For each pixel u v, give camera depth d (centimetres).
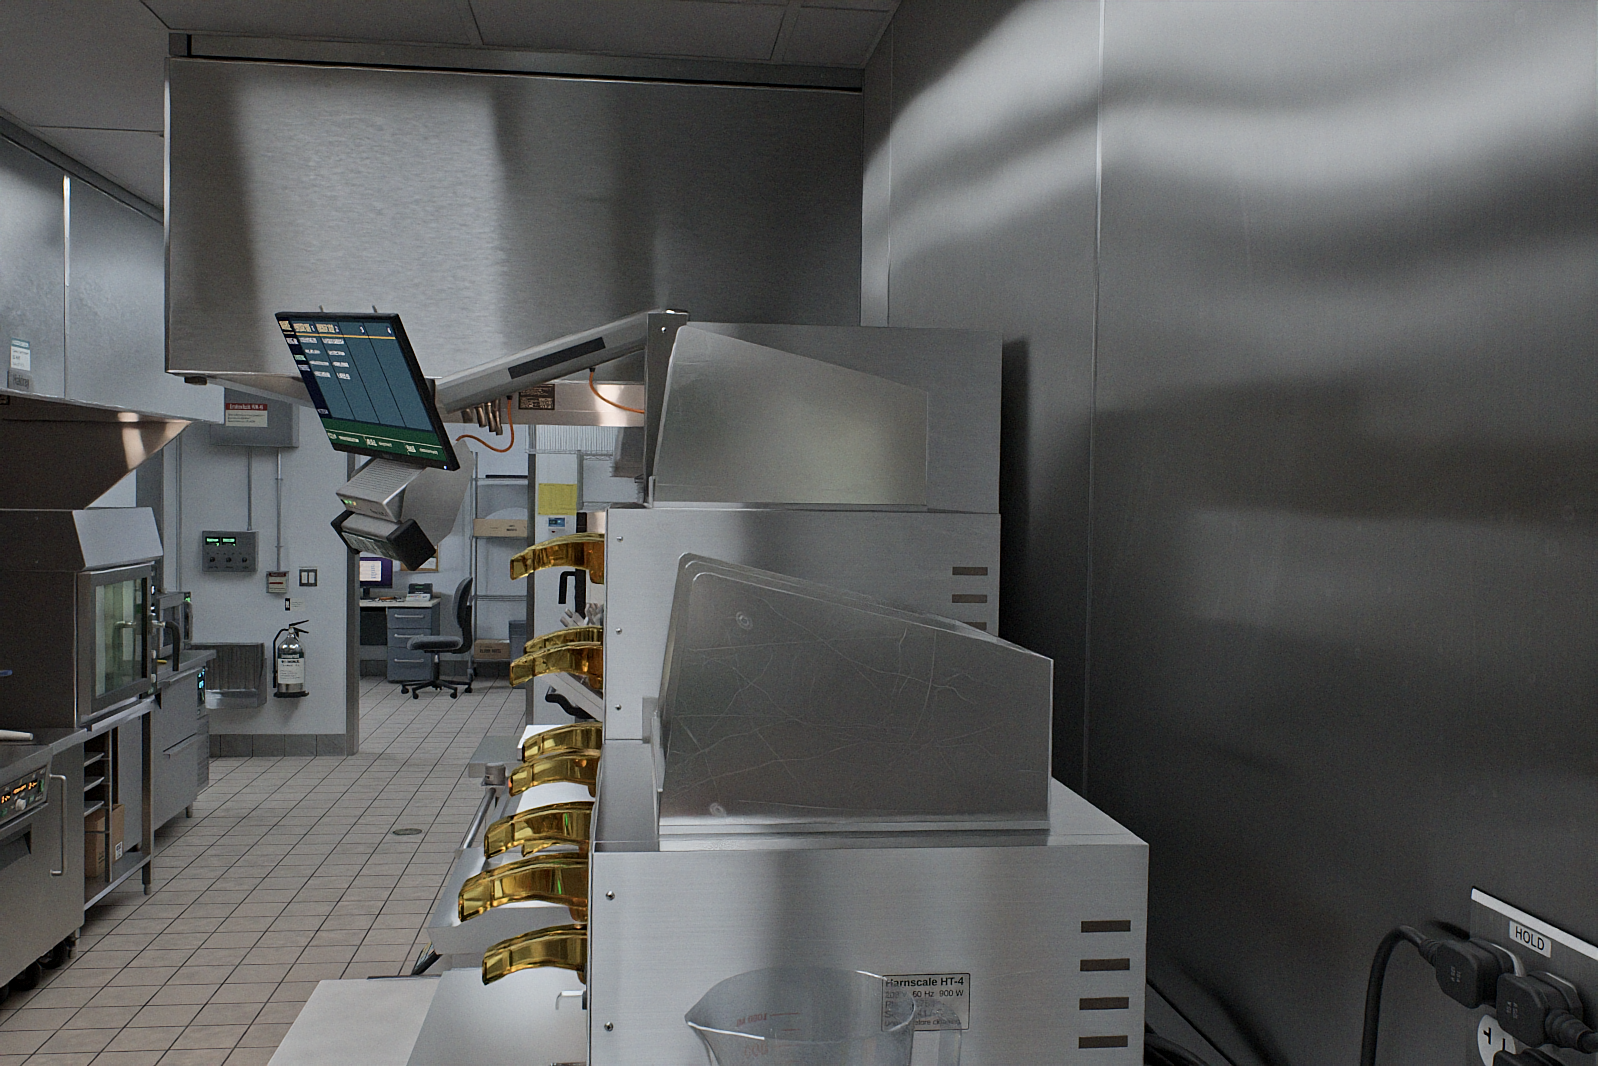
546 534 972.9
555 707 977.8
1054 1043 94.8
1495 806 78.5
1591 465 71.0
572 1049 228.8
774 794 96.5
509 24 277.1
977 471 174.1
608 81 294.6
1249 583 110.2
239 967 541.1
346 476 955.4
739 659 95.8
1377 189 91.8
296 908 616.8
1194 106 122.1
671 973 91.6
